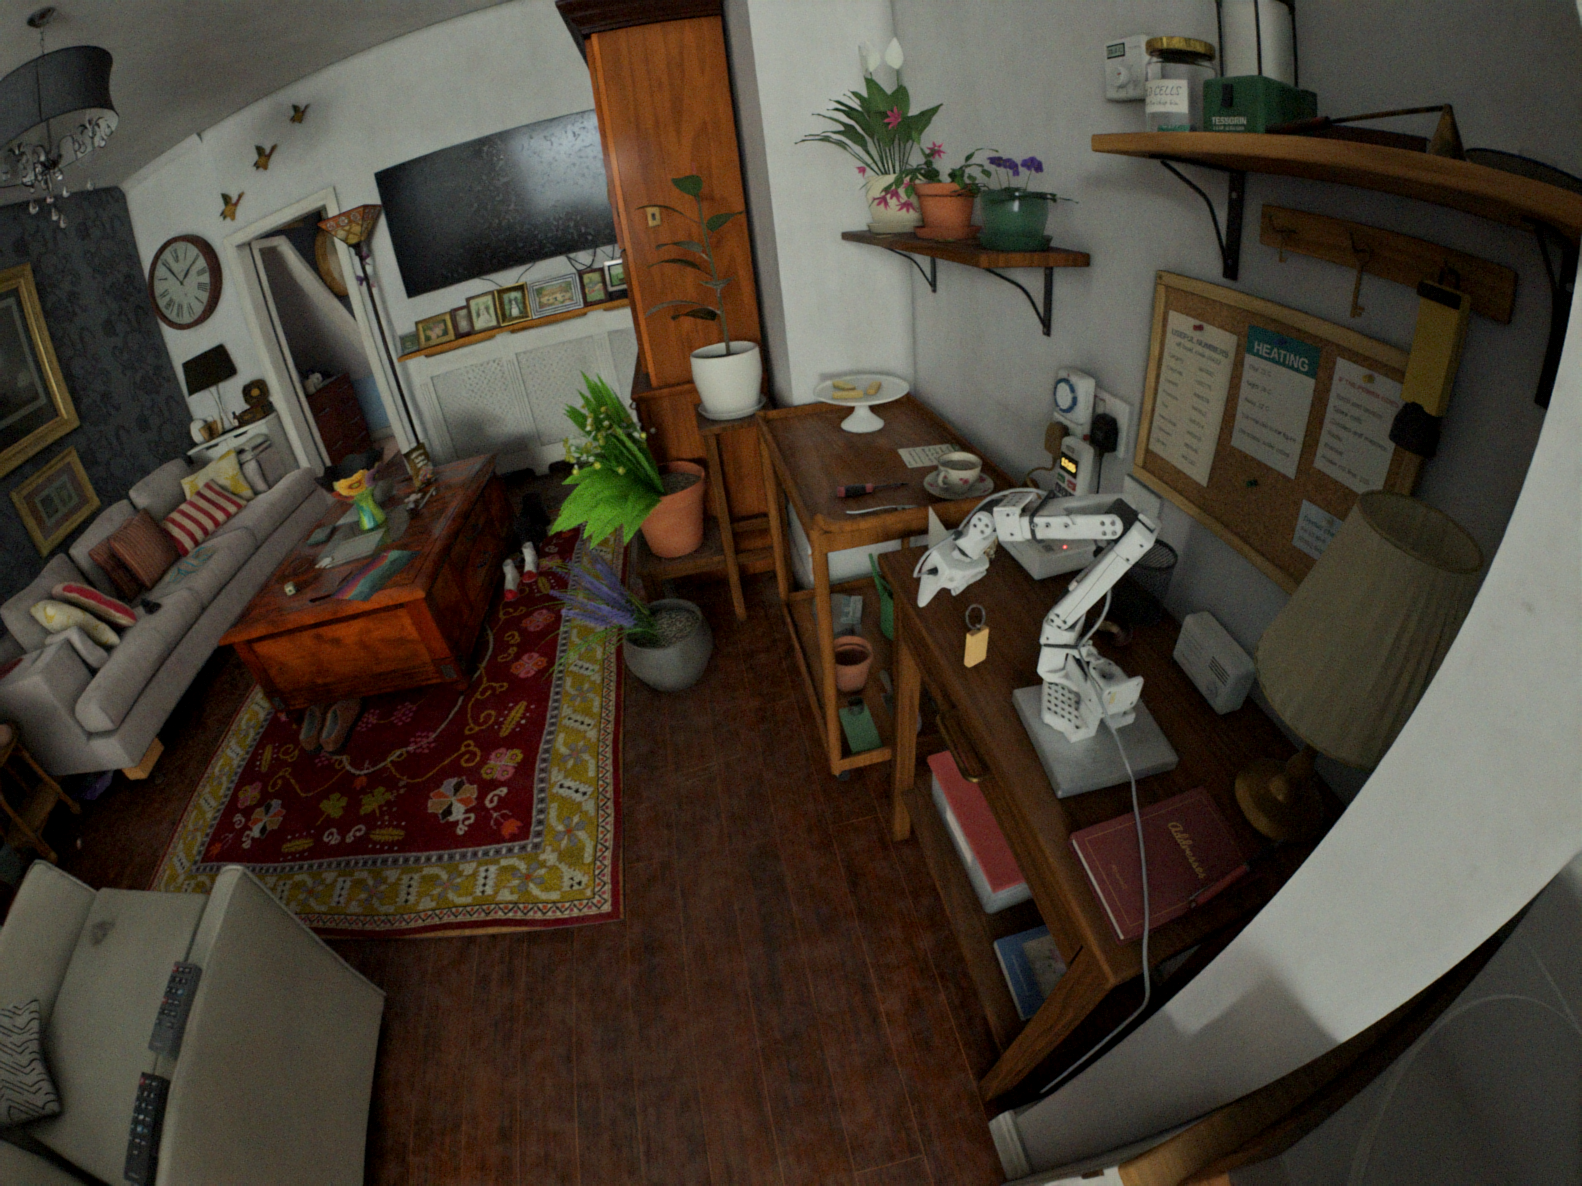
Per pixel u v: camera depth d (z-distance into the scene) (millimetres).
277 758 1731
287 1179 518
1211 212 504
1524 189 130
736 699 1822
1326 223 386
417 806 1553
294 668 1733
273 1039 656
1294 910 249
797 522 2089
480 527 2280
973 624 811
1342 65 290
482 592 2187
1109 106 632
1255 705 616
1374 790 199
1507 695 128
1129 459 845
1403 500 354
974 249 835
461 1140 833
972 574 672
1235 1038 287
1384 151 217
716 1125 885
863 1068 956
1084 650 609
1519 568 120
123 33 755
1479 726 141
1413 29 197
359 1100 805
